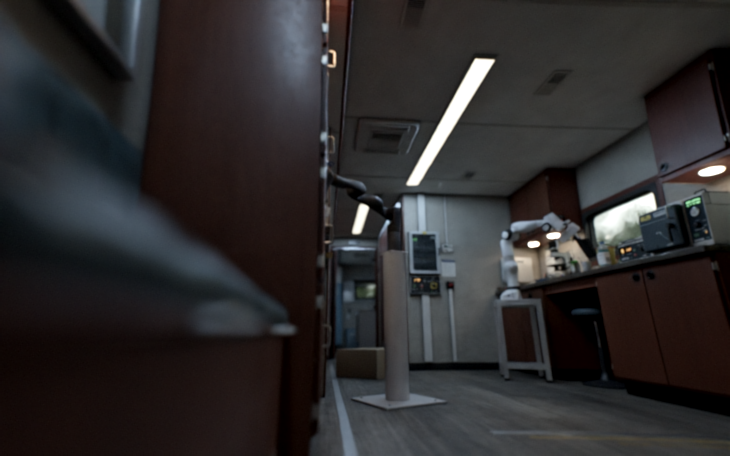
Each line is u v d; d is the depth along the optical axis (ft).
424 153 12.664
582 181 13.841
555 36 8.064
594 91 9.872
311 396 3.778
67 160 2.785
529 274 15.765
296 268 4.065
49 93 2.640
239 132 4.366
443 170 14.184
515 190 16.295
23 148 0.493
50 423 0.587
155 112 4.296
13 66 2.372
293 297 3.986
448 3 7.196
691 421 6.887
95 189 0.613
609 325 9.821
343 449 4.725
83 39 3.239
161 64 4.445
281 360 3.470
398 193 16.422
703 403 7.963
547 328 12.365
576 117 10.976
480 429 5.680
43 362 0.563
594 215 13.390
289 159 4.363
